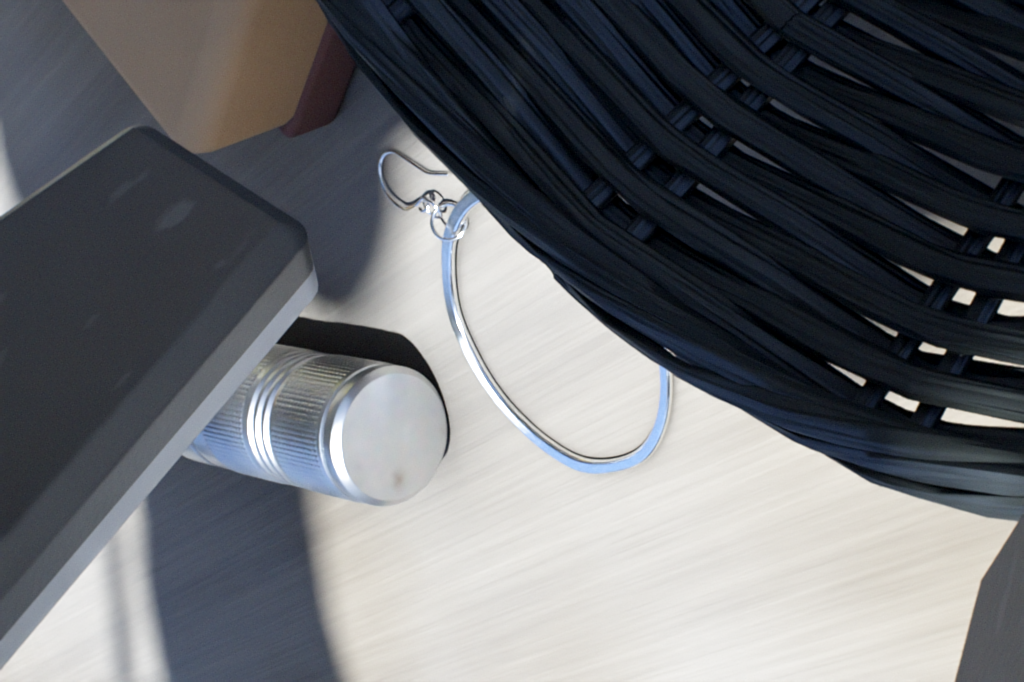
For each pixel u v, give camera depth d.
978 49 0.270
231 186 0.186
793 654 0.380
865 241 0.262
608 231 0.276
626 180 0.278
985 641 0.085
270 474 0.440
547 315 0.396
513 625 0.442
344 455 0.415
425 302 0.423
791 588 0.373
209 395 0.181
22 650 0.641
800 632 0.376
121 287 0.179
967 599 0.343
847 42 0.275
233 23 0.376
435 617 0.463
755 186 0.272
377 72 0.290
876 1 0.275
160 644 0.569
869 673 0.367
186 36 0.385
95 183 0.186
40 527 0.168
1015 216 0.252
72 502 0.170
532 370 0.406
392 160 0.414
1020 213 0.252
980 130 0.265
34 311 0.178
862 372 0.253
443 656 0.466
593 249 0.274
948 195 0.259
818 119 0.272
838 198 0.268
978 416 0.327
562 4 0.288
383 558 0.470
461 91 0.289
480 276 0.407
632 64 0.286
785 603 0.376
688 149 0.276
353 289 0.440
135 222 0.183
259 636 0.526
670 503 0.390
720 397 0.263
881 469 0.247
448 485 0.441
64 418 0.173
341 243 0.437
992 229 0.253
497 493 0.429
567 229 0.276
